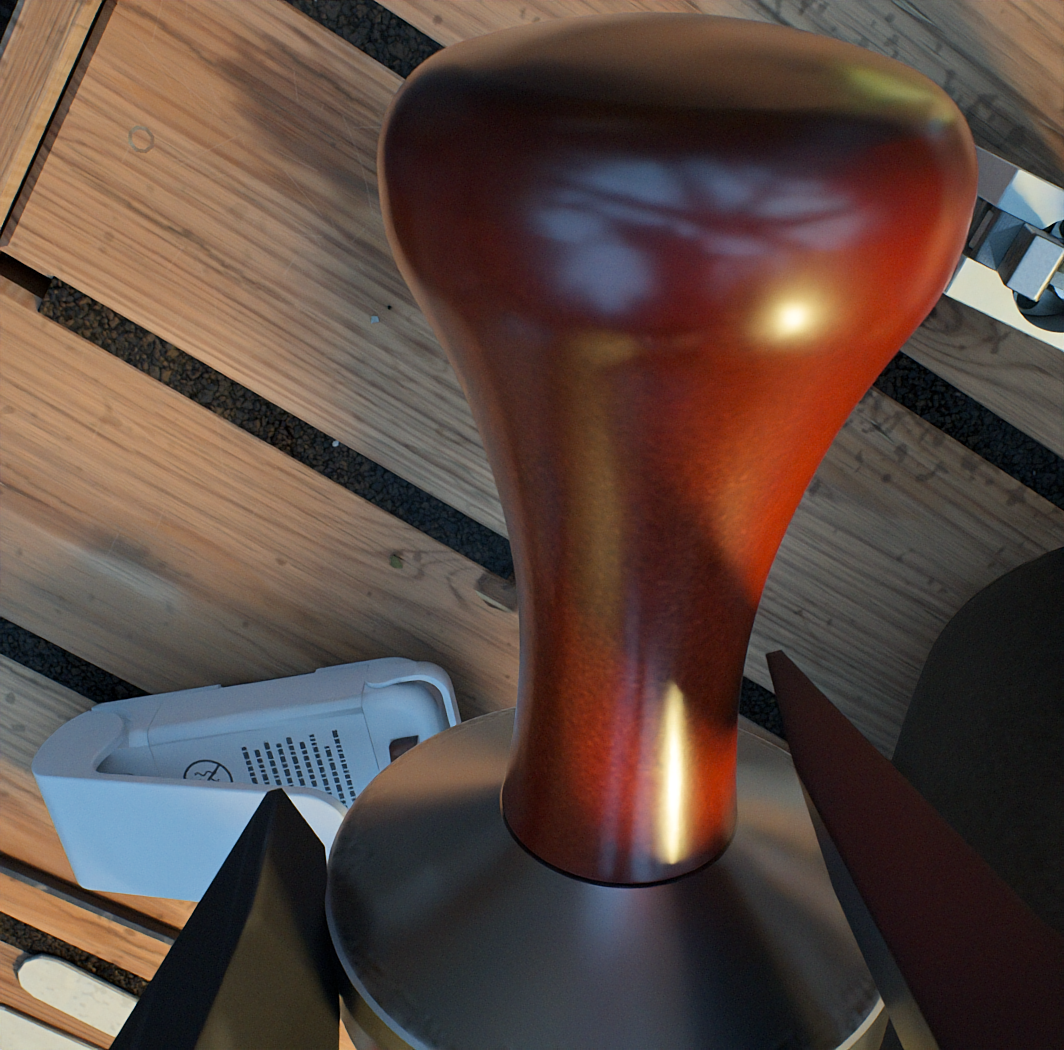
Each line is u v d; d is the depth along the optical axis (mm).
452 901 122
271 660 368
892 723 372
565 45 89
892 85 88
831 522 347
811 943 121
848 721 108
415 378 332
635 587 104
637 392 88
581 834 119
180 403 336
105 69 302
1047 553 316
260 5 296
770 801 134
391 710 348
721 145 79
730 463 94
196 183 313
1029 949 85
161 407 337
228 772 357
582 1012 114
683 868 121
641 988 115
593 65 85
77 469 345
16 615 363
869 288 84
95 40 301
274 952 116
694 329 83
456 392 333
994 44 297
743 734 152
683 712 112
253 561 355
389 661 364
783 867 126
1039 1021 80
